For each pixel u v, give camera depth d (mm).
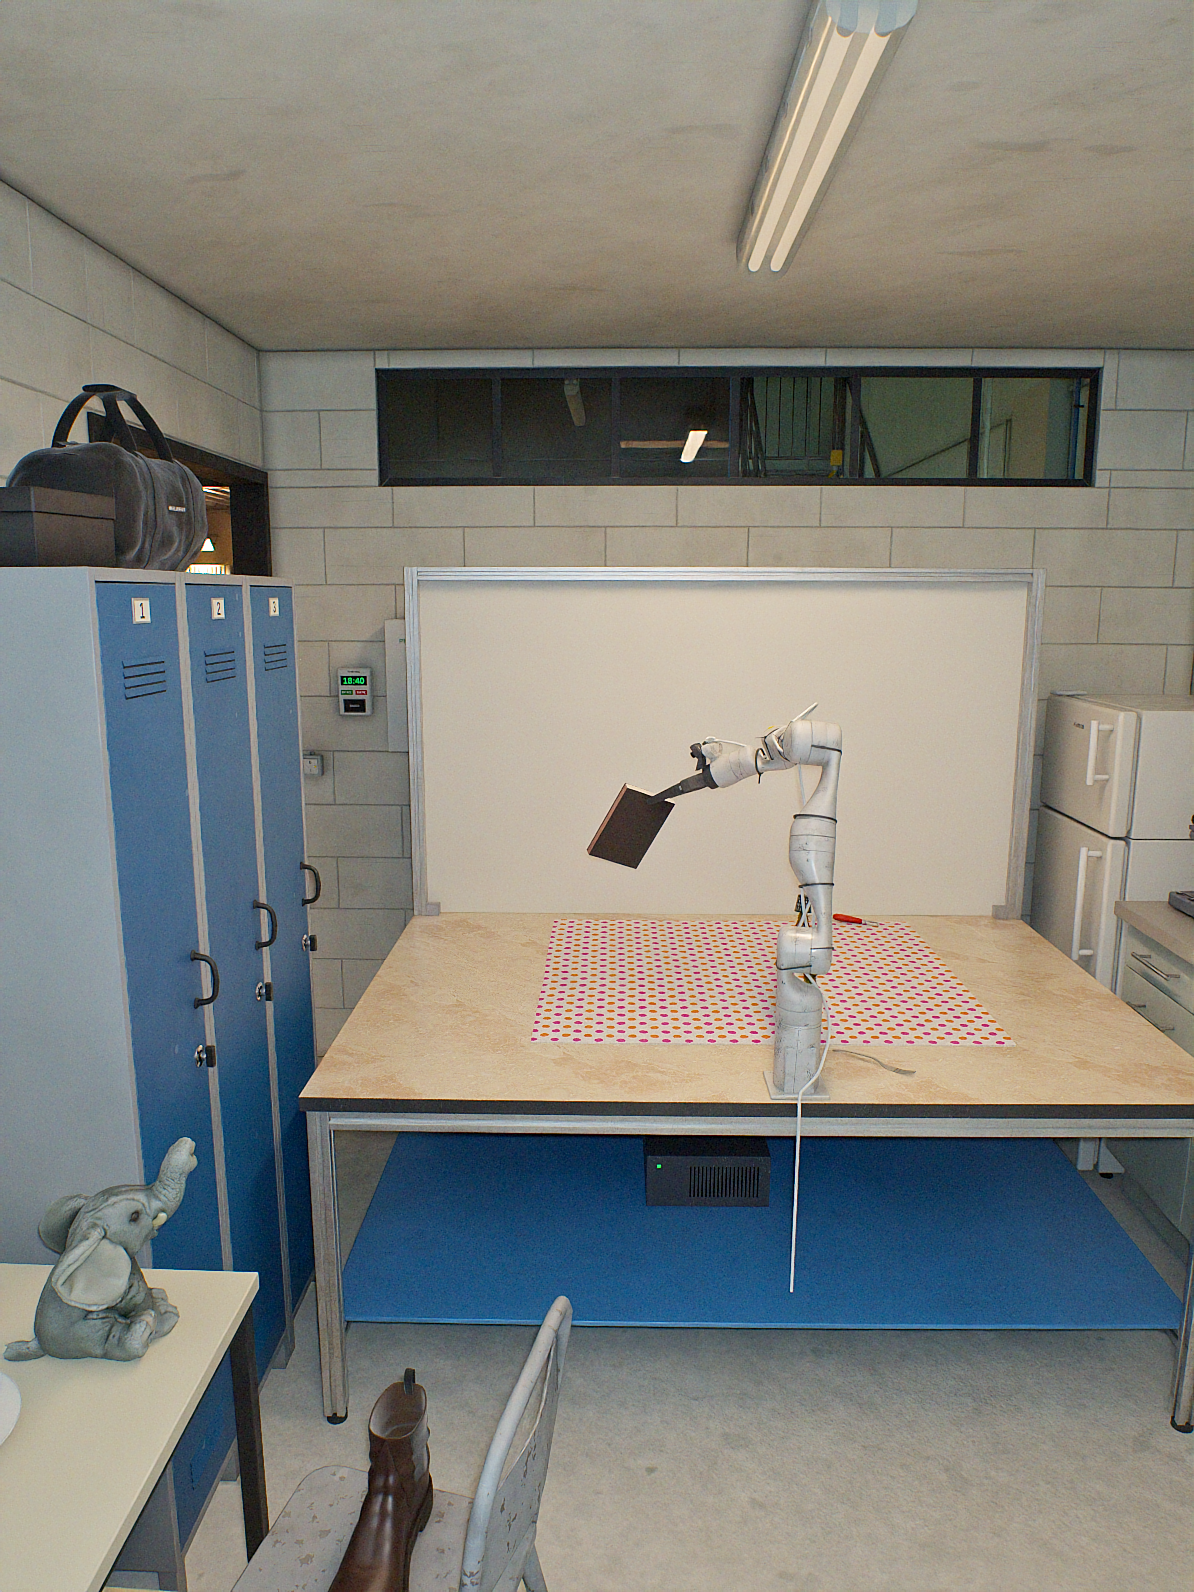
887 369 3691
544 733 3320
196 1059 1936
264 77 1740
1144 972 2962
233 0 1507
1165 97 1788
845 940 3139
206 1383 1430
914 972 2869
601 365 3689
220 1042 2061
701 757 2605
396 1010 2612
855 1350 2541
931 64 1693
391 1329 2615
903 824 3347
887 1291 2392
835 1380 2441
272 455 3776
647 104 1845
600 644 3267
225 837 2083
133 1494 1221
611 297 3057
